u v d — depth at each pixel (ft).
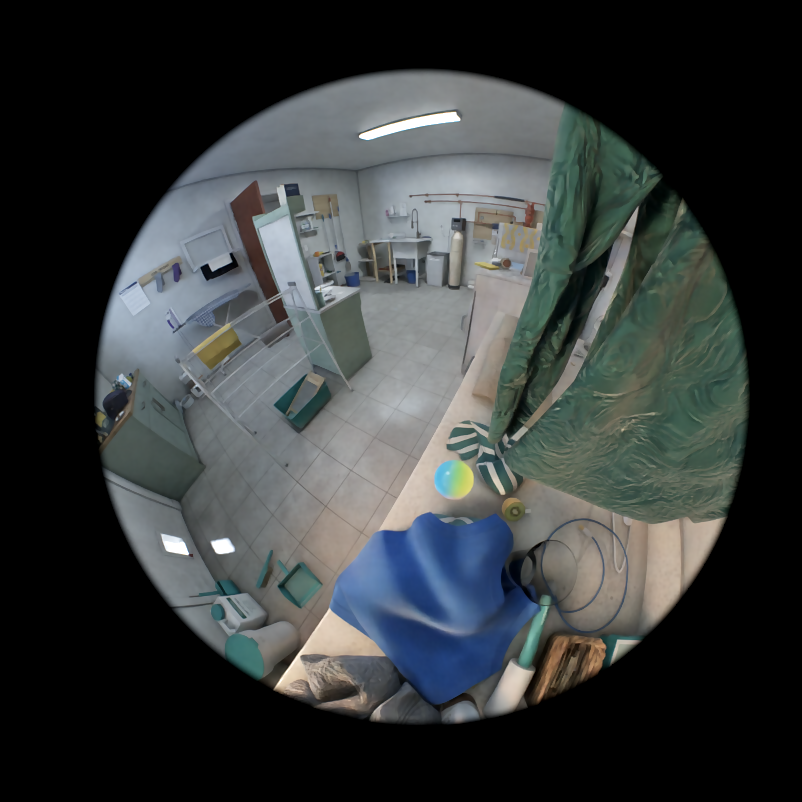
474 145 4.750
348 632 0.611
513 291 3.624
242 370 6.634
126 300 2.254
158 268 2.929
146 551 1.101
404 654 0.486
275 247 3.154
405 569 0.738
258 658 0.898
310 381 5.289
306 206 7.161
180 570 1.502
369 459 4.358
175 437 3.232
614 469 0.625
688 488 0.377
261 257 5.837
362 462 4.306
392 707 0.257
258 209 4.041
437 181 7.444
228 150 1.902
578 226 0.219
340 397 5.584
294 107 1.451
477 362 1.986
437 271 10.716
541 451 0.684
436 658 0.501
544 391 0.591
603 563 0.738
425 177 7.455
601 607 0.564
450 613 0.602
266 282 6.946
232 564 2.428
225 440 4.467
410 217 9.671
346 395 5.632
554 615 0.613
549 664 0.371
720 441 0.239
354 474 4.111
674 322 0.231
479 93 1.593
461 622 0.567
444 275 11.115
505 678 0.381
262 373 6.430
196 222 3.373
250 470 3.962
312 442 4.603
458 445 1.365
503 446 1.297
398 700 0.288
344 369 5.741
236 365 6.903
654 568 0.559
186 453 3.233
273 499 3.570
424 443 4.633
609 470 0.642
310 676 0.318
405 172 7.516
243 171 3.546
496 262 3.979
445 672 0.441
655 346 0.274
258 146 2.453
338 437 4.720
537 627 0.548
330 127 2.802
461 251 9.389
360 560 0.869
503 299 3.862
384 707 0.251
